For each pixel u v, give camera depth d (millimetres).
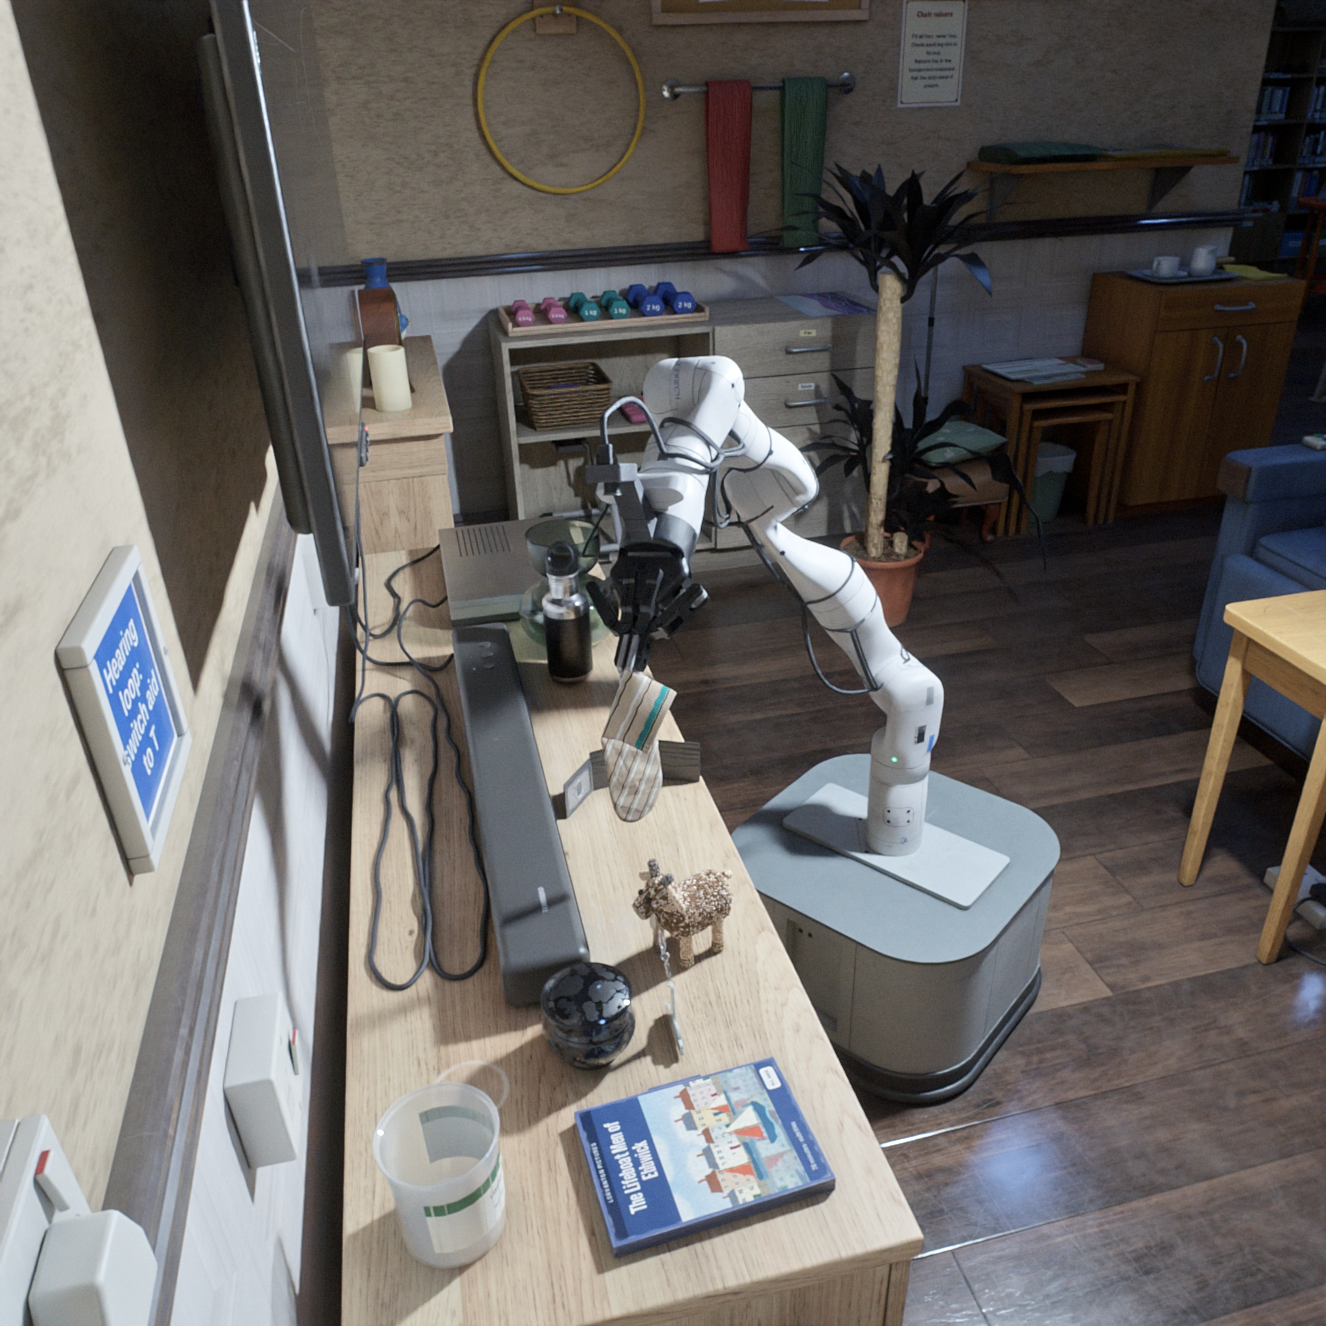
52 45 667
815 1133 936
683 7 3131
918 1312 1406
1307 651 1714
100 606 576
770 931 1162
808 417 3343
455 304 3370
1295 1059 1743
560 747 1501
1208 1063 1744
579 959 1055
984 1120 1665
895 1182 892
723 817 2379
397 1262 844
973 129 3493
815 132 3292
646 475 1030
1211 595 2647
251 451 1239
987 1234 1499
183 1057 576
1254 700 2441
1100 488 3775
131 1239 365
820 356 3262
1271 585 2353
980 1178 1577
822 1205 876
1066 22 3406
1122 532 3760
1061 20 3400
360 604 1944
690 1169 893
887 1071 1677
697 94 3255
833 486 3472
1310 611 1839
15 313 543
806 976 1749
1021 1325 1386
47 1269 339
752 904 1202
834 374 3137
